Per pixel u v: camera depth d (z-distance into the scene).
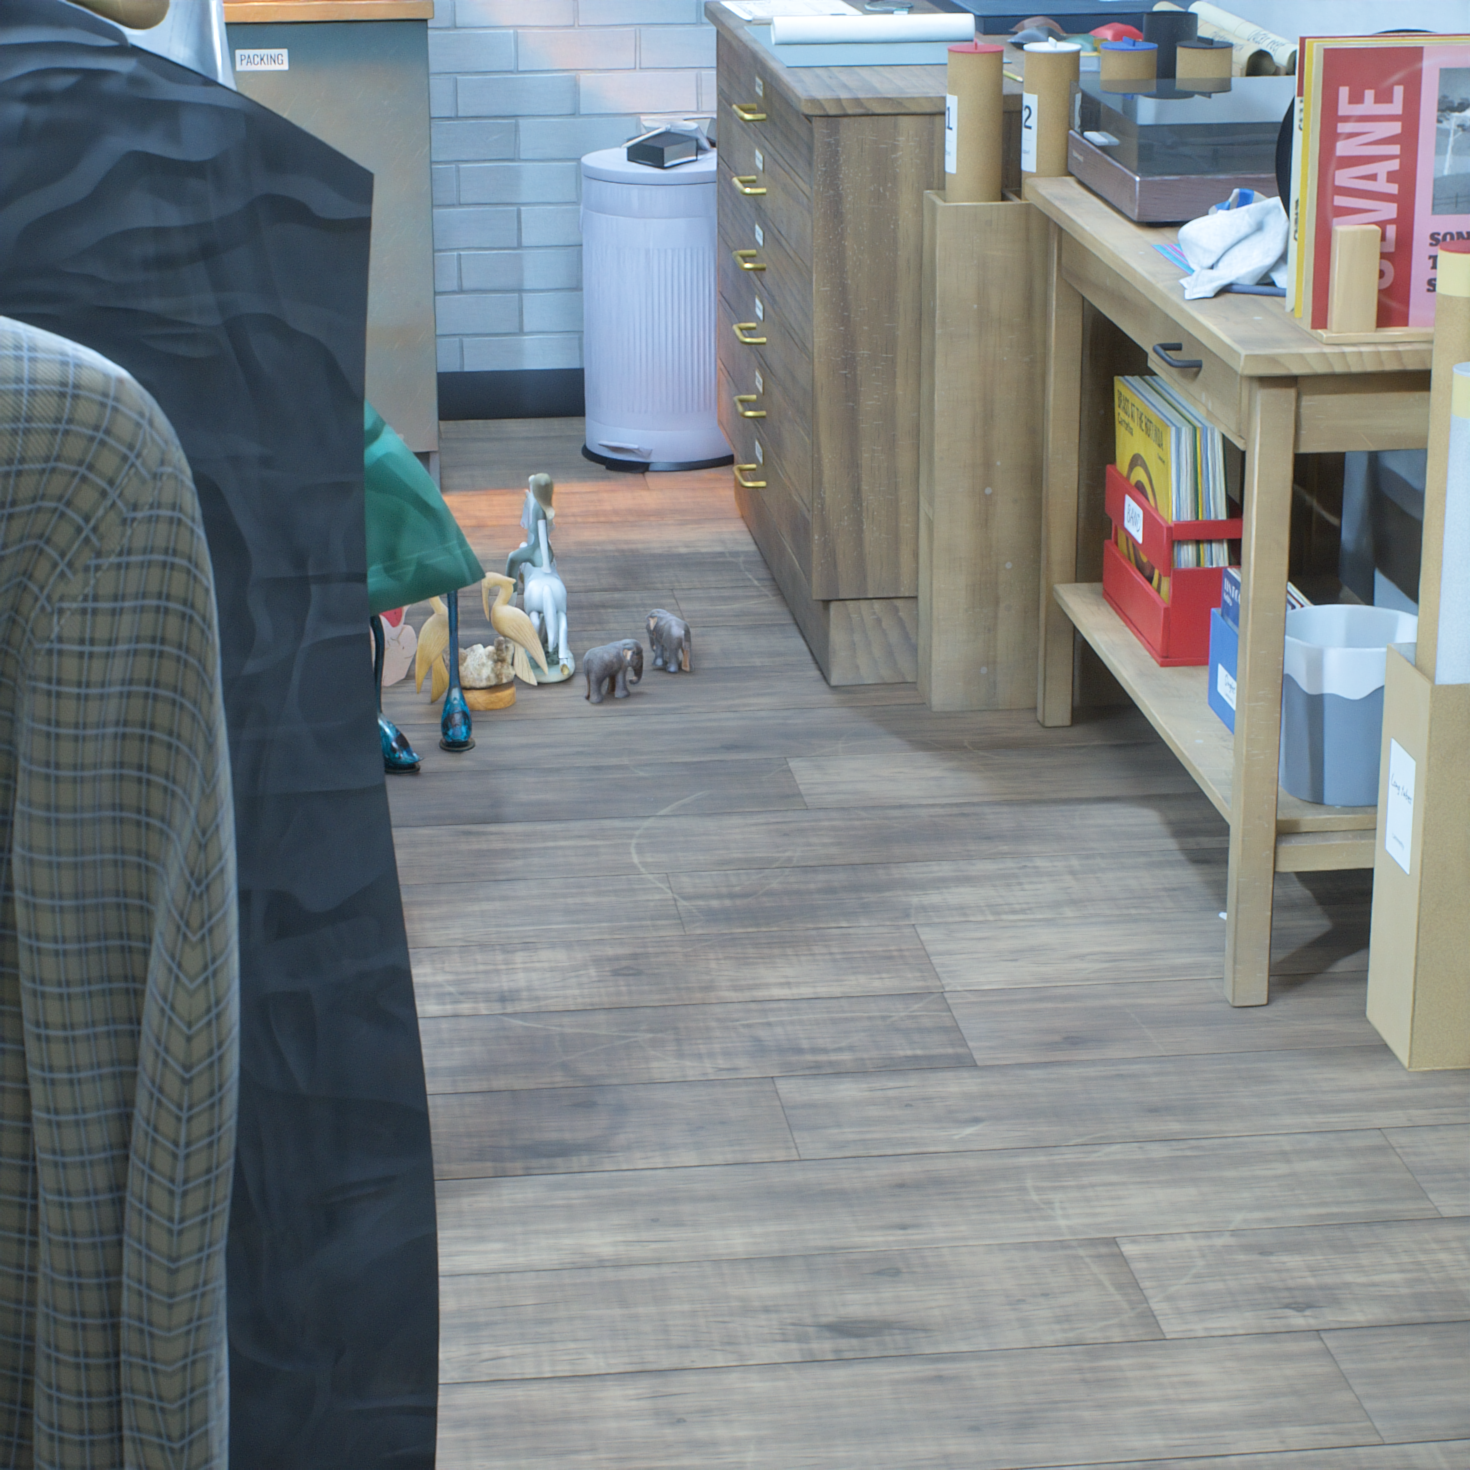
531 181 7.151
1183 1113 4.037
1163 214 4.762
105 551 1.007
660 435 6.854
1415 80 4.028
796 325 5.552
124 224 1.285
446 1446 3.328
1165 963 4.466
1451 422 3.968
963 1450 3.320
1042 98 5.200
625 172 6.716
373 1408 1.449
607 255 6.791
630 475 6.838
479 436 7.144
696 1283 3.642
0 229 1.273
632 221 6.740
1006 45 5.795
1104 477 5.356
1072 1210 3.802
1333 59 4.009
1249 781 4.242
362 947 1.390
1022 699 5.446
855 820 4.973
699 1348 3.510
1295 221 4.165
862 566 5.497
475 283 7.199
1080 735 5.329
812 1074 4.145
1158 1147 3.952
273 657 1.345
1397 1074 4.139
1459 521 3.975
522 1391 3.428
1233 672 4.600
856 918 4.617
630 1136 3.981
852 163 5.307
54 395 0.993
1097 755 5.240
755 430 6.089
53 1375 1.076
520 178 7.146
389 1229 1.428
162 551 1.018
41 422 0.992
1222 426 4.301
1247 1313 3.578
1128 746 5.279
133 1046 1.065
